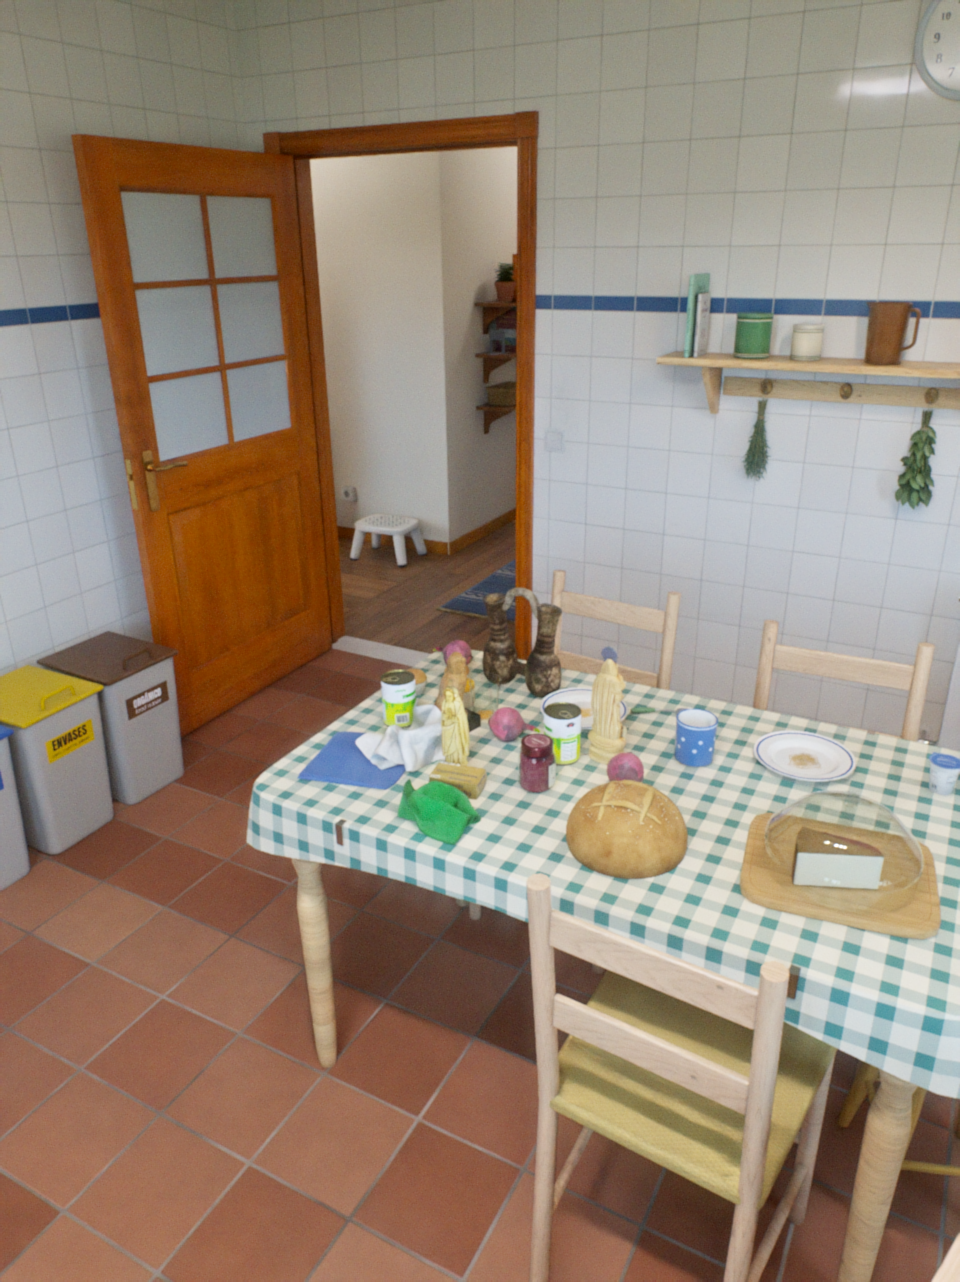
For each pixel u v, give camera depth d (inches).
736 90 107.85
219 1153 75.72
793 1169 73.78
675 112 111.71
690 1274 66.41
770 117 107.16
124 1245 68.85
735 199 111.91
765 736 76.29
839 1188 72.26
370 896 105.21
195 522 133.87
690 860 62.50
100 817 117.77
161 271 121.36
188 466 130.62
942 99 98.99
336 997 91.20
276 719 144.59
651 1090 59.49
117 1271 67.12
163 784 126.51
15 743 106.72
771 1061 46.96
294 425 149.22
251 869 110.02
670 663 94.36
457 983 92.72
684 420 124.21
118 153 111.87
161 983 93.23
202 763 132.62
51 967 95.49
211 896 105.56
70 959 96.53
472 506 225.32
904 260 105.78
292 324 144.25
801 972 52.87
